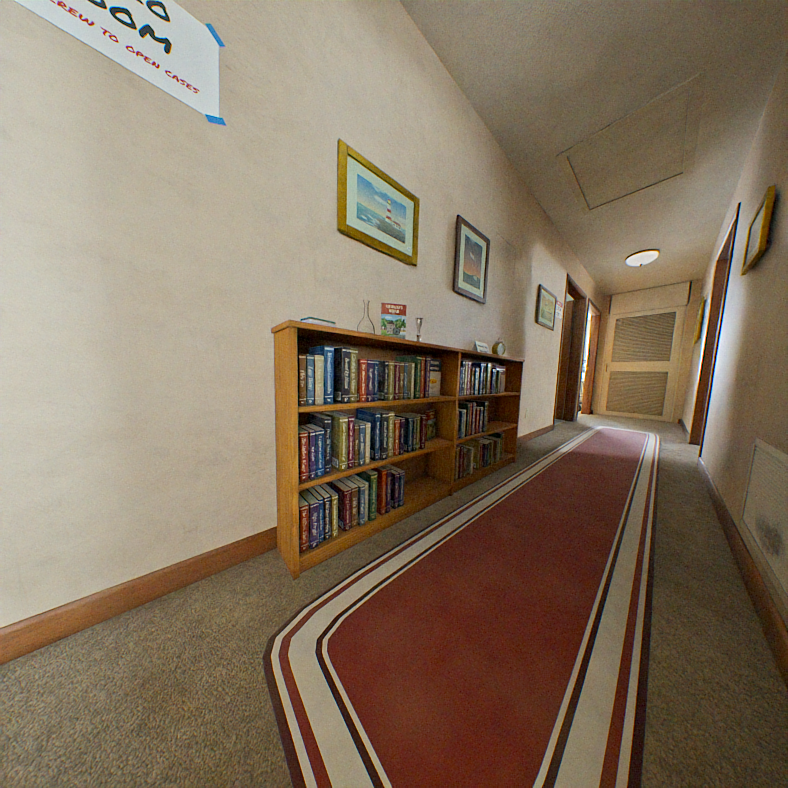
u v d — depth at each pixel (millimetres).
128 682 479
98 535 581
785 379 712
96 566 584
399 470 1040
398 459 978
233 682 483
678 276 3493
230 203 691
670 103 1333
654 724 441
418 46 1086
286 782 367
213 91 644
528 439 2446
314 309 880
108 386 570
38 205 487
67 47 493
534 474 1576
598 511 1150
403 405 1204
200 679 488
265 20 706
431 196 1227
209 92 639
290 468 703
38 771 371
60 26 484
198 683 481
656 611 660
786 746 419
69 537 552
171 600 652
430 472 1361
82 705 445
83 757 386
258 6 693
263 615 618
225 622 599
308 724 425
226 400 728
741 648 573
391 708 448
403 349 1141
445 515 1082
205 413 697
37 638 528
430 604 656
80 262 528
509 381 1798
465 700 463
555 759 394
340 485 884
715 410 1557
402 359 1079
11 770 372
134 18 545
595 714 449
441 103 1214
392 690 474
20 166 470
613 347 4300
